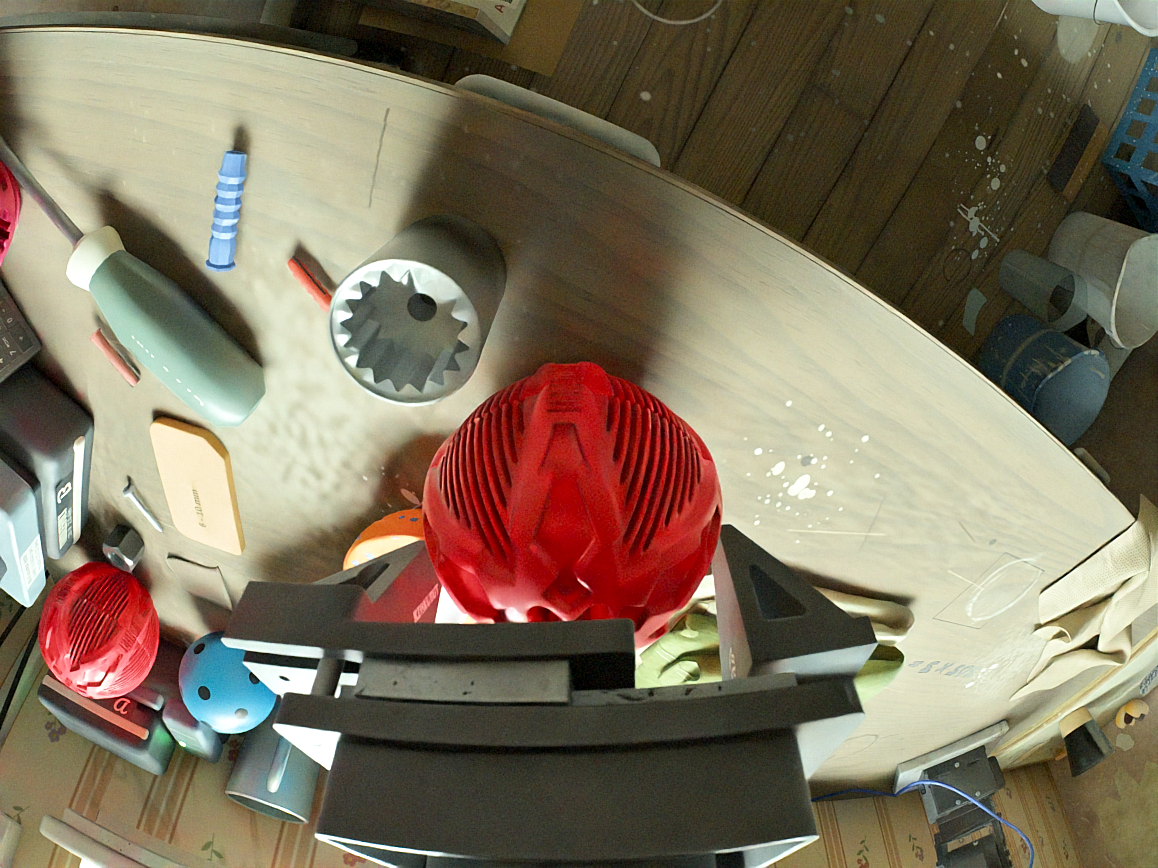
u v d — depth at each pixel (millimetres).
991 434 196
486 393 186
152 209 136
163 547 246
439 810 67
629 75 731
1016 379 887
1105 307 701
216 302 160
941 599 273
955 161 768
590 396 127
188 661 250
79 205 129
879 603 261
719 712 75
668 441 129
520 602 115
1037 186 765
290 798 307
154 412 189
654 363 179
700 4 648
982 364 1021
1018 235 840
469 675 86
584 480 114
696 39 687
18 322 148
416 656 88
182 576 260
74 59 94
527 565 112
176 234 143
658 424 131
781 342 173
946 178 792
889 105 722
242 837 319
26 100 96
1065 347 783
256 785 298
